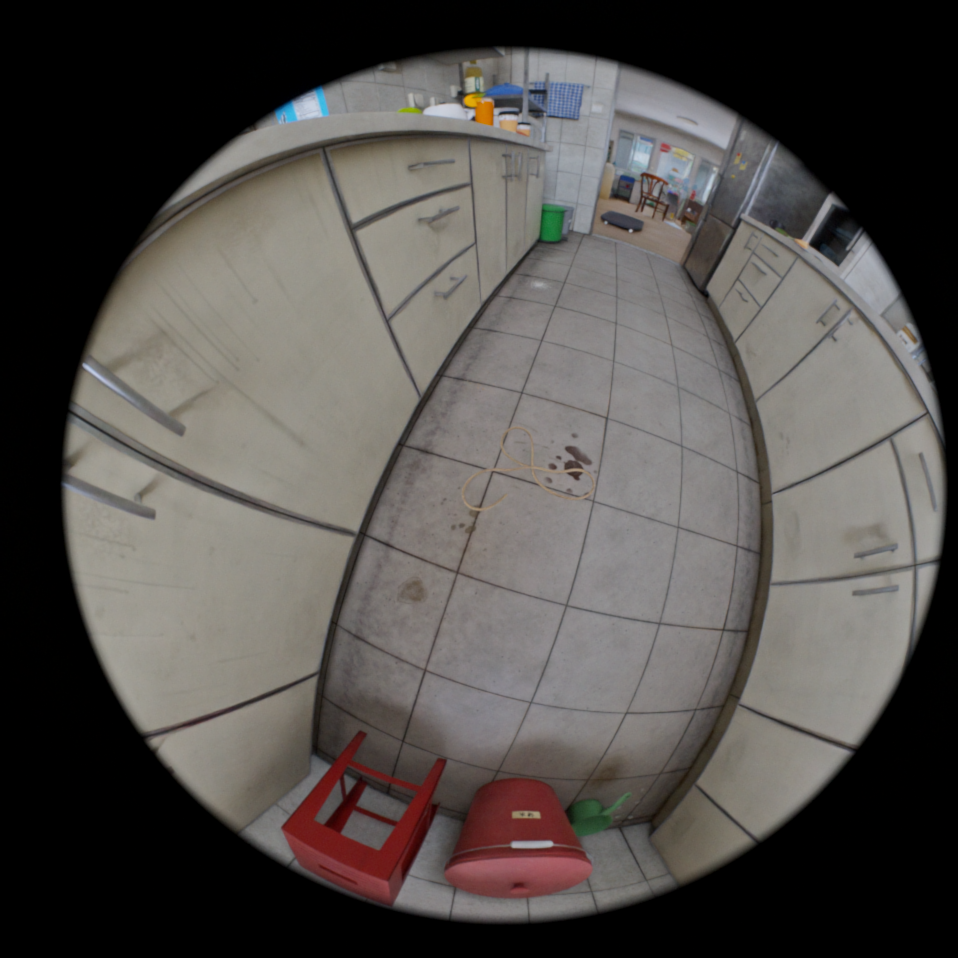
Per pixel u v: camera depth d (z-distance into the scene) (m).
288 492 0.318
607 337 0.908
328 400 0.353
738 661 0.487
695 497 0.683
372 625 0.571
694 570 0.609
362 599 0.593
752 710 0.290
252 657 0.228
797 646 0.270
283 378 0.247
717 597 0.575
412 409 0.650
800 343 0.394
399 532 0.657
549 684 0.524
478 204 0.442
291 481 0.320
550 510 0.675
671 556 0.626
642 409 0.786
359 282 0.293
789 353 0.466
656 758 0.393
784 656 0.297
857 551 0.177
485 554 0.639
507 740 0.462
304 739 0.309
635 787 0.349
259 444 0.241
